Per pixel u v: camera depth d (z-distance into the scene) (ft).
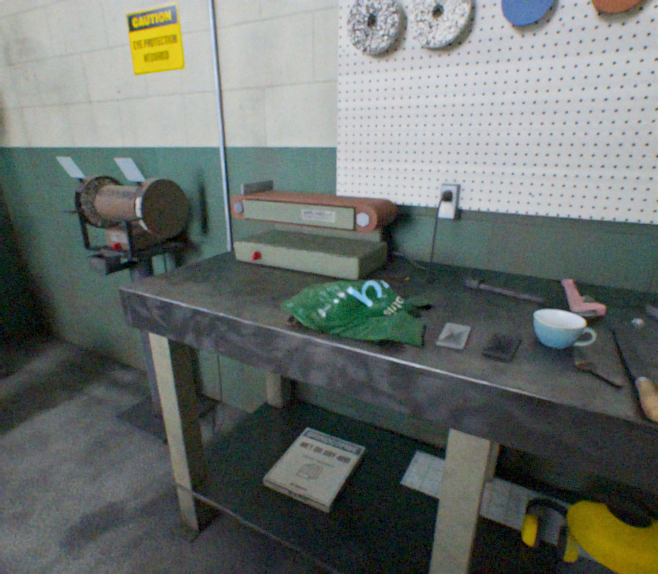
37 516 4.791
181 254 6.286
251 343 2.992
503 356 2.398
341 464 4.575
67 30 5.991
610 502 4.224
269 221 4.134
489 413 2.236
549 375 2.238
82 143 6.644
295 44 4.346
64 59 6.222
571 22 3.128
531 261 3.876
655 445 1.875
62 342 8.978
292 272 4.004
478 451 2.468
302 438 4.982
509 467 4.670
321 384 2.779
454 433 2.512
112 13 5.463
